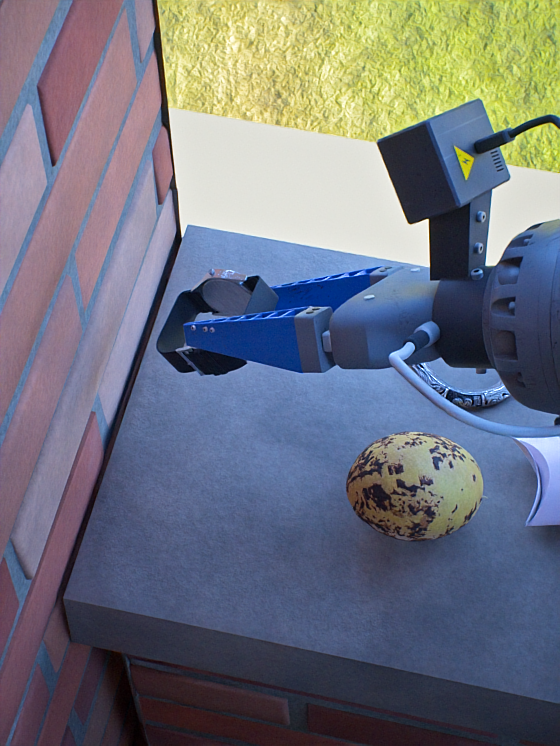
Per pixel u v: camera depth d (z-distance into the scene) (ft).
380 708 2.939
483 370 2.449
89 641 2.995
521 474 2.970
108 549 2.882
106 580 2.845
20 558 2.577
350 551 2.877
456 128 2.329
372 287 2.515
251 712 3.366
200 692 3.330
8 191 2.122
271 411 3.054
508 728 2.873
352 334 2.400
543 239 2.261
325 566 2.860
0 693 2.595
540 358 2.223
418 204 2.314
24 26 2.070
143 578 2.847
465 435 3.020
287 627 2.790
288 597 2.824
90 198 2.572
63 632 2.987
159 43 2.839
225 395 3.076
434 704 2.858
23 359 2.362
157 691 3.396
